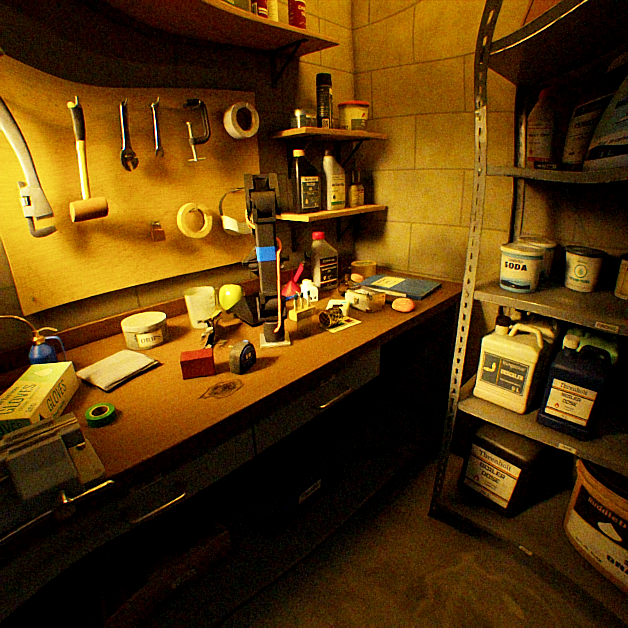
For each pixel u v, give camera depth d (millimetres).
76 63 858
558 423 1013
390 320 1140
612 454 911
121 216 1043
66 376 768
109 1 875
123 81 937
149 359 919
